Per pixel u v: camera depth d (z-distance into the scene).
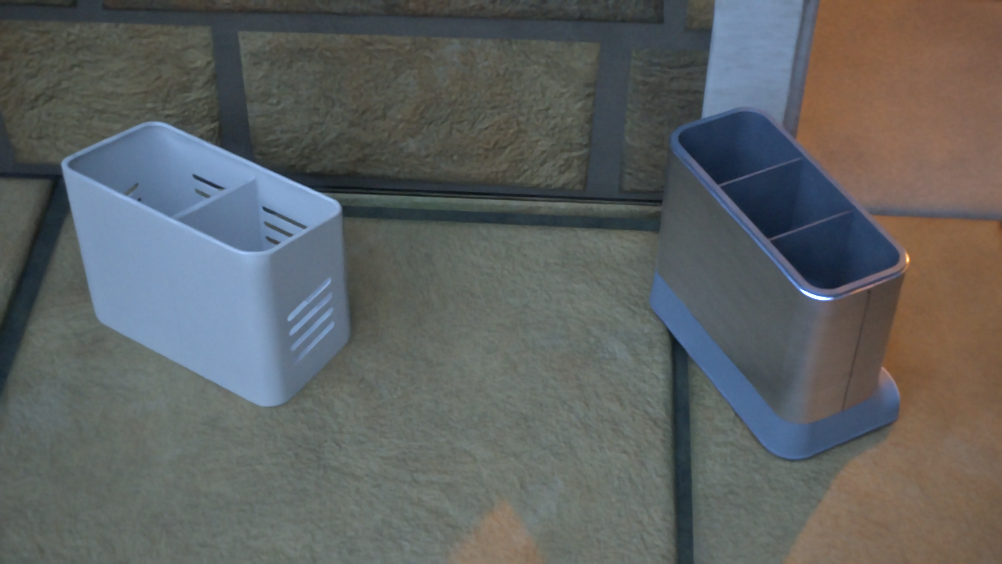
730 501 1.070
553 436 1.109
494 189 1.277
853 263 1.067
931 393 1.138
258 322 1.064
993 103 1.369
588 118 1.221
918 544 1.047
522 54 1.183
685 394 1.147
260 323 1.065
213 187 1.281
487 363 1.155
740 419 1.120
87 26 1.185
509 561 1.036
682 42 1.171
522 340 1.171
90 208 1.091
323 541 1.045
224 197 1.111
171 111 1.236
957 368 1.155
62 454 1.092
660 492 1.076
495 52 1.183
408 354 1.161
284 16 1.173
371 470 1.087
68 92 1.228
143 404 1.125
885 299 1.014
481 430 1.112
